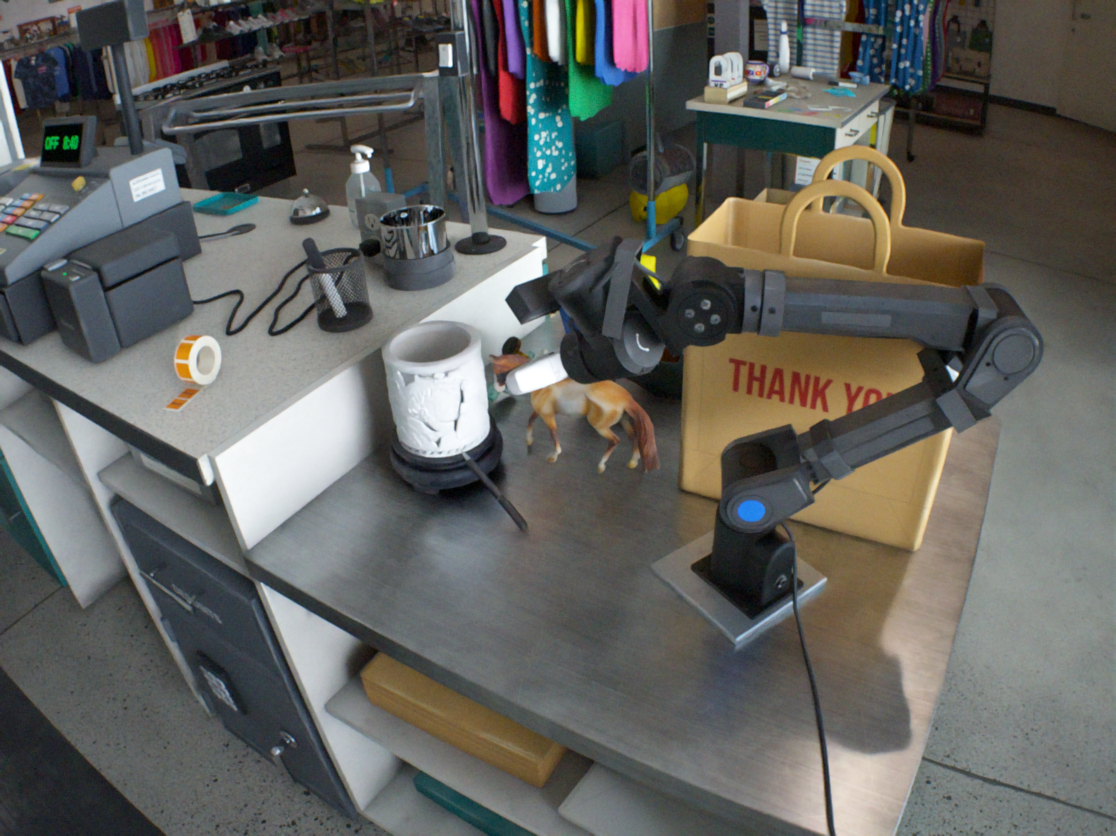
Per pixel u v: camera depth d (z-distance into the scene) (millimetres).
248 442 894
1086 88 5569
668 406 1152
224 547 1059
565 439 1096
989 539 1924
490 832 1240
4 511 1644
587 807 959
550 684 751
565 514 964
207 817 1377
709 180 4589
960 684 1553
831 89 3042
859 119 2945
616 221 4027
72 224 1175
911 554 863
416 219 1245
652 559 890
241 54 8124
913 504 836
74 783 1406
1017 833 1229
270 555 923
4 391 1547
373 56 3642
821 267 752
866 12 3658
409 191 4166
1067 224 3980
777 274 652
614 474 1025
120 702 1615
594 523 947
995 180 4667
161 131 4011
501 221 4116
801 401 842
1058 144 5713
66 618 1837
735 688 732
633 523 943
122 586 1944
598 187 4539
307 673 1086
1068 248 3658
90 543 1854
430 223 1157
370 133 5884
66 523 1776
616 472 1028
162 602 1322
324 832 1364
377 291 1210
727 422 903
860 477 853
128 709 1599
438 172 2559
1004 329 598
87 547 1847
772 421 873
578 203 4303
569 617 824
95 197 1198
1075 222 4016
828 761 651
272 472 939
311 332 1105
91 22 1141
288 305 1191
